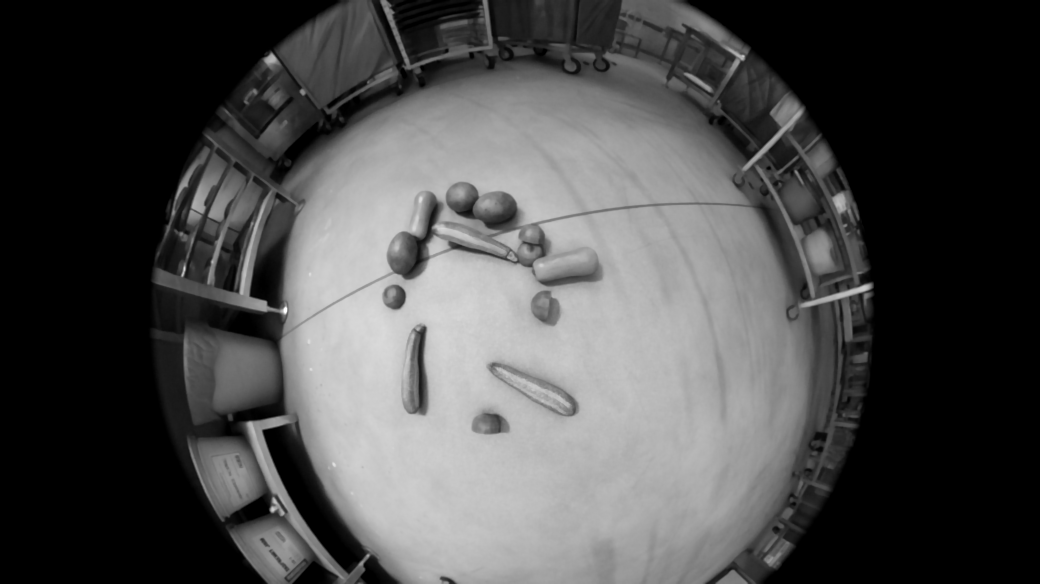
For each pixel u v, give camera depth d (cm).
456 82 59.4
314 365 41.6
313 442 38.4
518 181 45.2
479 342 40.4
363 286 43.4
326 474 36.8
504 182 45.3
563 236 42.5
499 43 48.5
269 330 44.6
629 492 33.8
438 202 45.4
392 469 37.2
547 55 67.3
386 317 42.0
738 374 35.4
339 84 31.2
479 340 40.4
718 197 43.3
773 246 39.6
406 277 43.0
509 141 47.8
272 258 49.7
